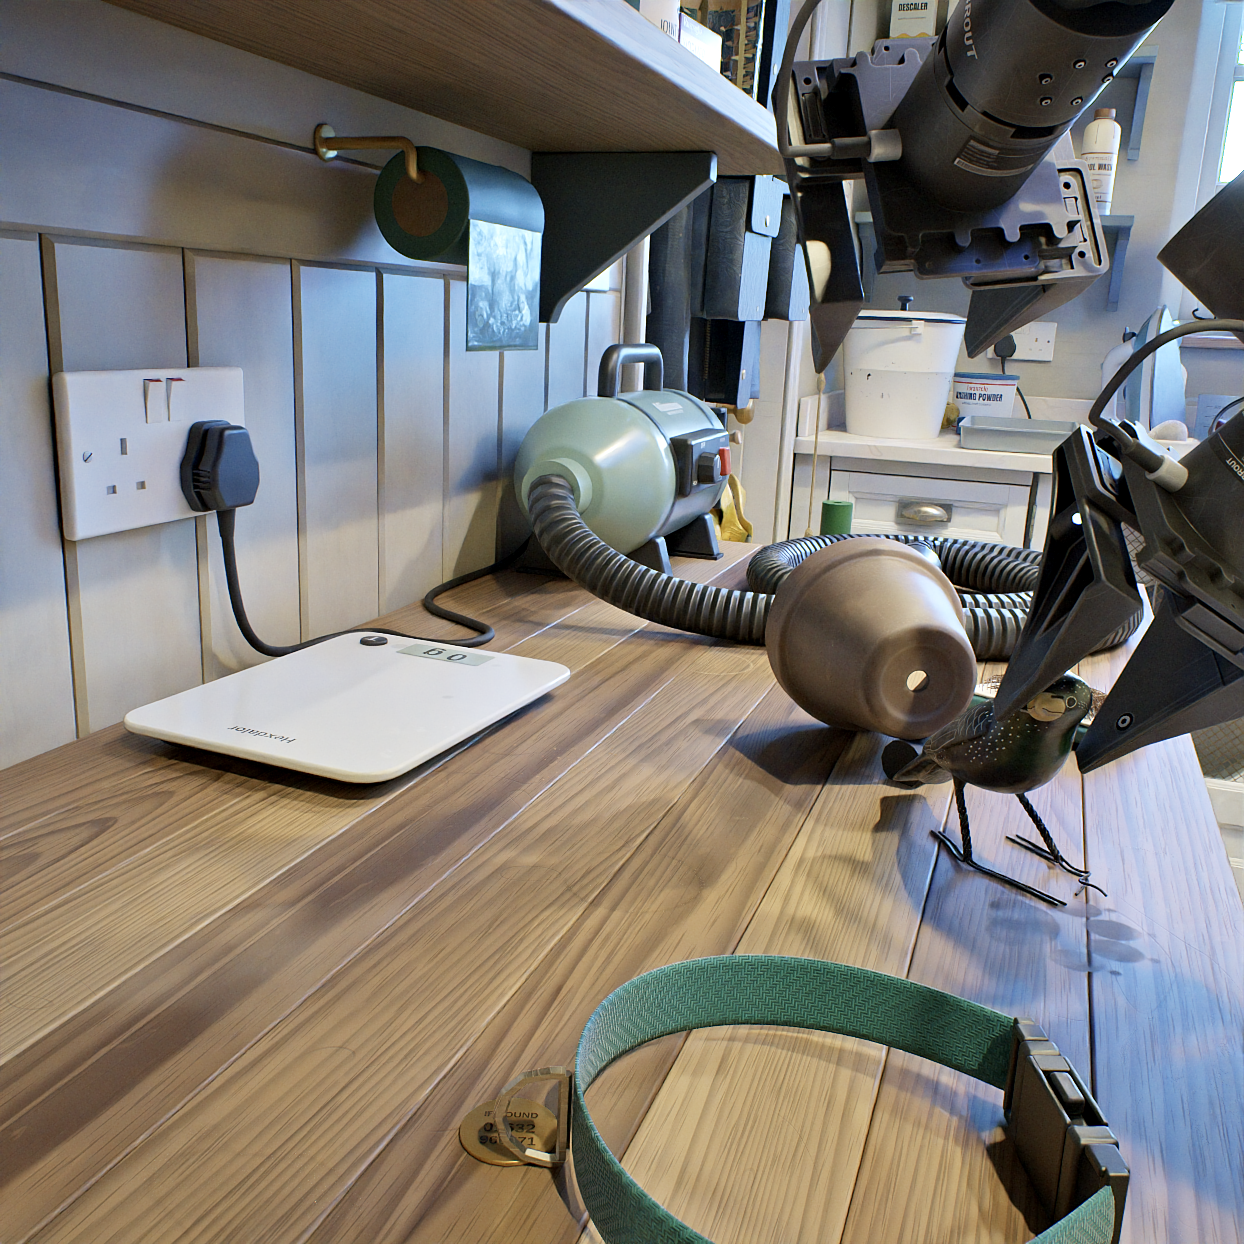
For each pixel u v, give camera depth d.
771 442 2.232
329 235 0.814
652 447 1.014
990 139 0.416
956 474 2.268
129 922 0.459
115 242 0.637
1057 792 0.630
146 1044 0.384
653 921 0.477
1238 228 0.413
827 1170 0.340
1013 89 0.390
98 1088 0.362
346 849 0.528
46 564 0.617
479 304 0.817
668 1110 0.363
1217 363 2.652
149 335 0.666
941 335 2.351
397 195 0.797
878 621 0.621
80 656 0.649
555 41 0.647
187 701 0.658
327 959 0.439
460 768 0.627
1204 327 0.420
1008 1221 0.324
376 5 0.586
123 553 0.668
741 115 0.899
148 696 0.702
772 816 0.583
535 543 1.097
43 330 0.597
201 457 0.690
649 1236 0.285
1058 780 0.647
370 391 0.887
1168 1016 0.425
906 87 0.467
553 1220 0.317
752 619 0.875
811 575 0.676
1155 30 2.553
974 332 0.552
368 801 0.580
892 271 0.469
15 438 0.589
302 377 0.806
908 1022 0.388
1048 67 0.376
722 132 0.932
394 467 0.933
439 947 0.450
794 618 0.678
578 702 0.743
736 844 0.550
